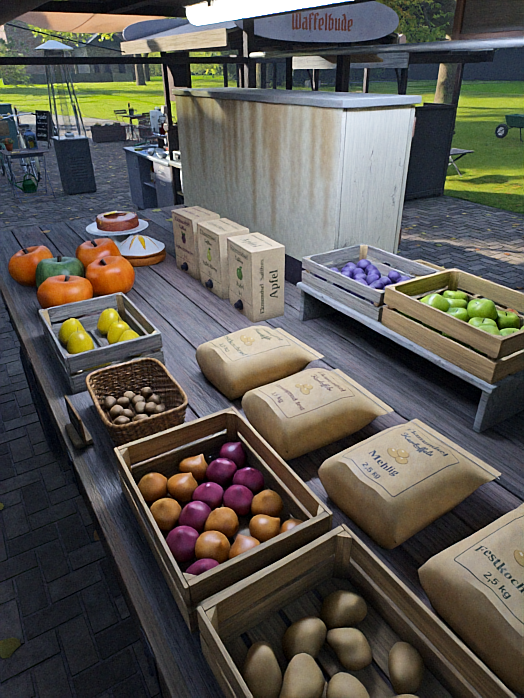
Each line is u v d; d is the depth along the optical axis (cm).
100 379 128.4
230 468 102.7
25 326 172.6
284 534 80.2
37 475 253.0
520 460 111.2
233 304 184.0
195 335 165.3
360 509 91.4
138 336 150.5
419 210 711.3
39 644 178.3
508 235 602.5
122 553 91.2
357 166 164.8
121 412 122.5
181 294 195.6
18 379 332.3
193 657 74.8
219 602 70.1
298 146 175.8
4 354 362.2
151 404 125.1
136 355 149.9
